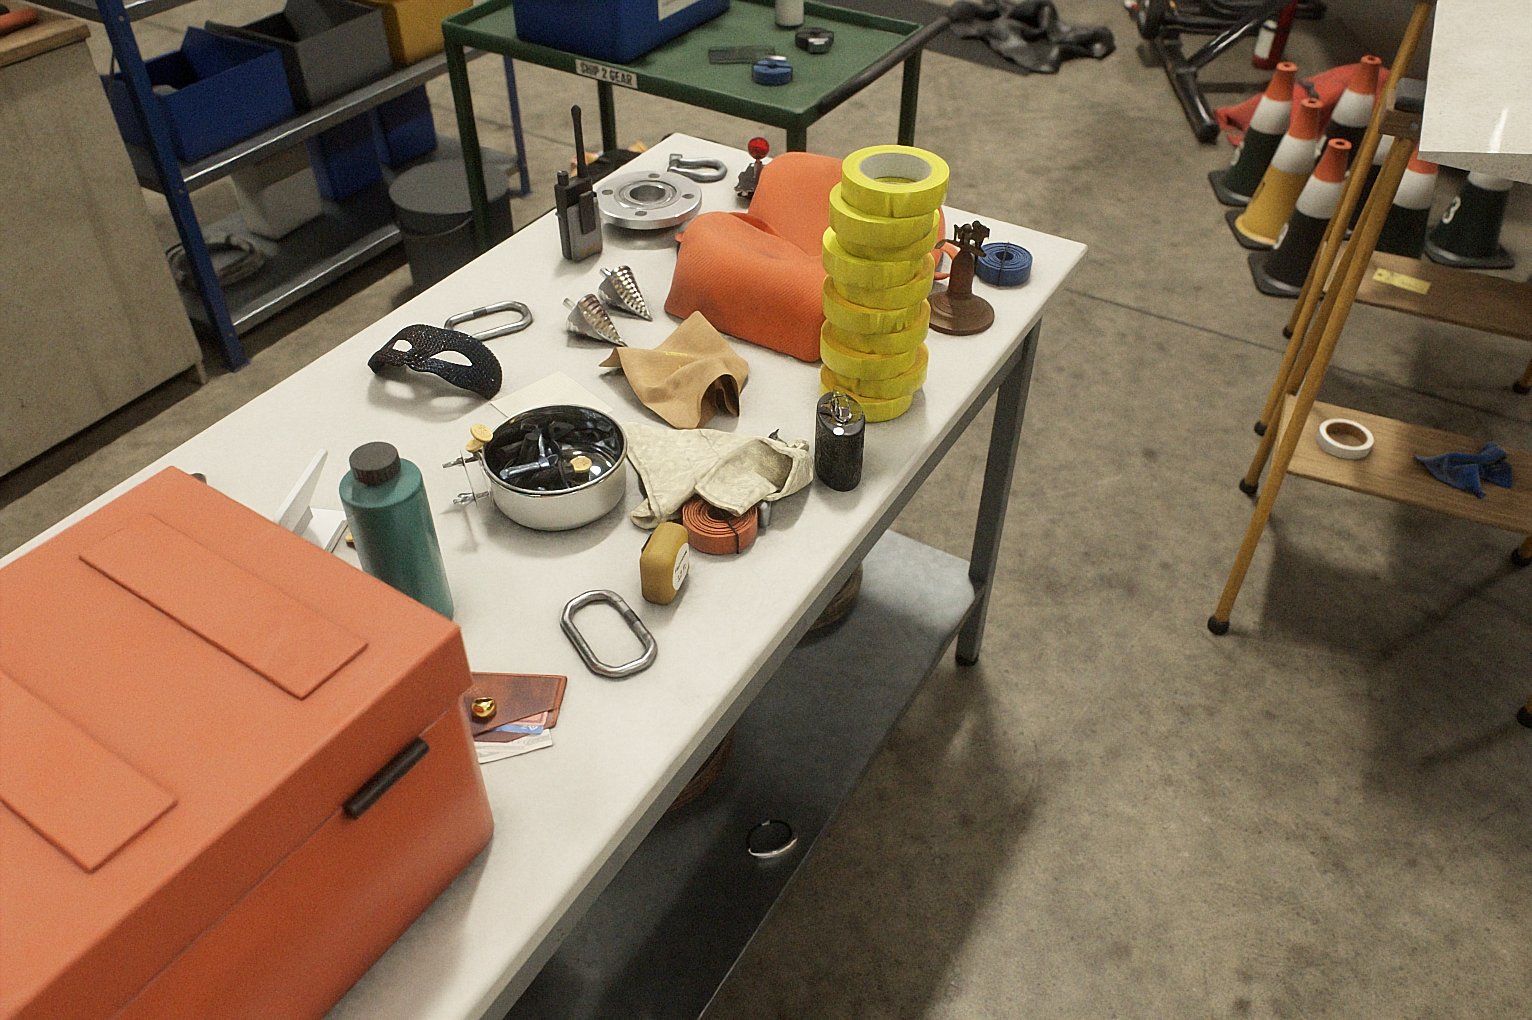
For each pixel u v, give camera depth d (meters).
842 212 1.288
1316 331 2.351
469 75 4.625
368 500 1.054
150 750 0.760
